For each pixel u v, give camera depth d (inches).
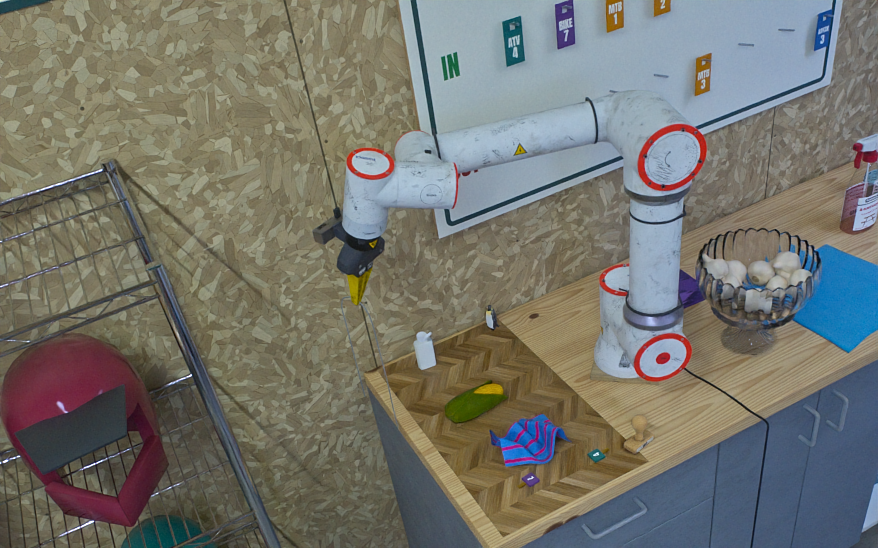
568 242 81.62
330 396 77.93
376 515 89.28
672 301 60.83
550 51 68.77
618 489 63.02
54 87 54.11
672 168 53.23
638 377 70.54
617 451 65.08
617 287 67.08
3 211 56.03
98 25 53.43
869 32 85.65
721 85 79.21
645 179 53.40
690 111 79.12
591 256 84.02
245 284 67.83
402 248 73.04
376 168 53.03
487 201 73.71
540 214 78.18
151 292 64.47
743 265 70.55
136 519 56.40
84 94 55.14
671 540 73.02
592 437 66.68
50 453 49.57
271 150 62.99
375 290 74.04
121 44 54.61
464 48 65.11
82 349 56.35
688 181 54.00
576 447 66.09
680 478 68.46
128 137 57.80
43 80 53.62
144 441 59.36
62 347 56.29
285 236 67.24
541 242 80.02
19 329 42.36
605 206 81.40
